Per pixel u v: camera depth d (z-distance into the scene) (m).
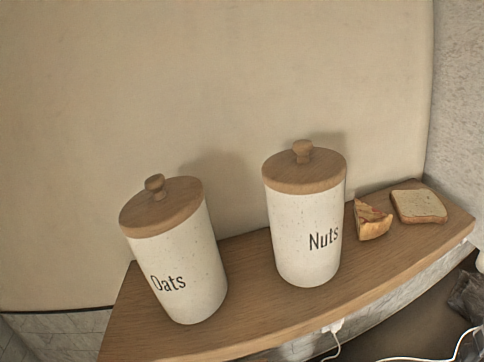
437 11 0.339
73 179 0.265
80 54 0.212
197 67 0.281
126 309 0.251
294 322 0.236
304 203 0.223
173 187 0.244
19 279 0.263
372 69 0.361
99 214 0.300
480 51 0.273
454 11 0.299
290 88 0.332
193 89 0.290
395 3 0.325
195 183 0.247
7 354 0.223
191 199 0.214
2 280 0.242
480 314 0.566
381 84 0.377
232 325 0.238
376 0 0.315
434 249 0.288
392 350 0.617
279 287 0.284
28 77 0.183
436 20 0.350
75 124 0.242
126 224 0.182
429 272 0.732
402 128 0.430
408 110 0.418
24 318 0.285
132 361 0.186
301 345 0.606
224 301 0.270
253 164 0.359
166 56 0.261
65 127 0.236
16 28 0.145
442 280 0.803
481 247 0.337
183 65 0.273
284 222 0.244
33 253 0.266
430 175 0.475
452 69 0.349
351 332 0.680
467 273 0.763
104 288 0.348
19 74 0.173
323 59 0.330
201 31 0.264
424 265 0.287
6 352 0.222
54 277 0.299
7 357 0.218
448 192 0.423
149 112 0.280
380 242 0.329
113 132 0.269
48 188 0.250
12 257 0.245
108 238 0.319
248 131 0.337
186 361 0.204
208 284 0.239
